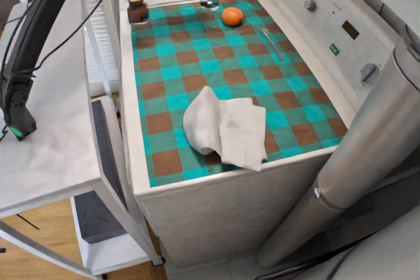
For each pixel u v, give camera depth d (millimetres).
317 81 698
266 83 684
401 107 286
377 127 336
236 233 942
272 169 570
